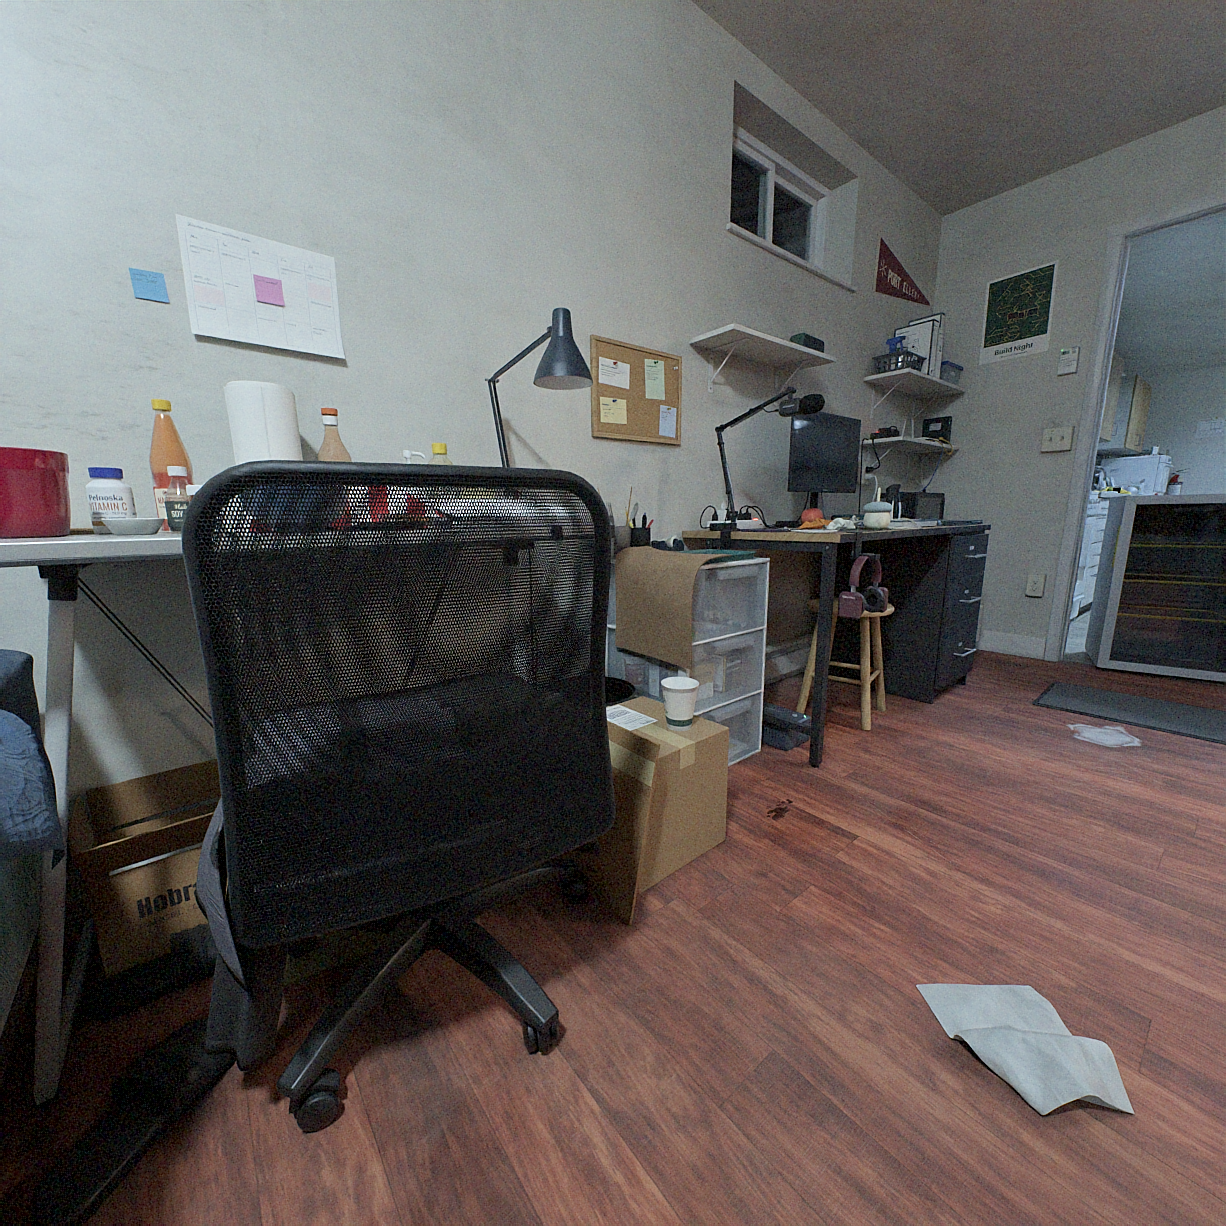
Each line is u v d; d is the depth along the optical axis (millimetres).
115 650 1048
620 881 1073
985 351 2878
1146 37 1841
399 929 883
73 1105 738
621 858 1075
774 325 2175
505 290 1441
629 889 1051
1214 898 1098
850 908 1084
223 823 564
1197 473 6430
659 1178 648
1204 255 3448
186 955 915
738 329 1752
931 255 2937
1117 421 5518
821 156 2255
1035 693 2329
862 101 2112
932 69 1963
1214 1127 693
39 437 944
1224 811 1410
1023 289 2721
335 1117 718
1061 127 2271
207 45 1007
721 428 1810
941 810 1432
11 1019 611
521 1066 782
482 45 1315
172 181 1004
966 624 2291
